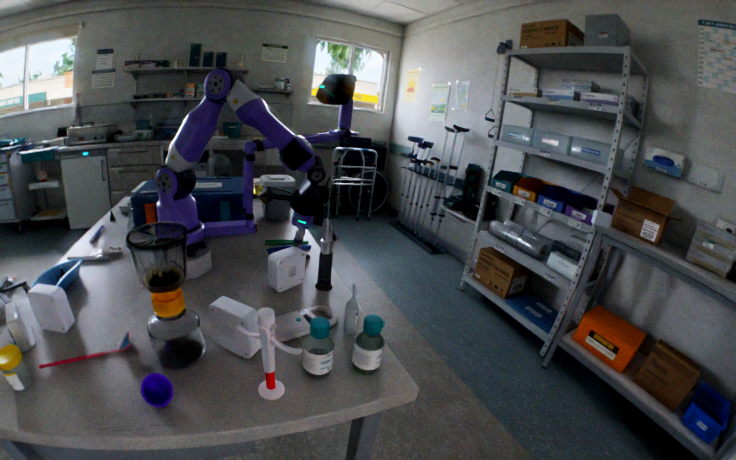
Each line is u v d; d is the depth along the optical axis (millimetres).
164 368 373
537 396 1319
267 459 932
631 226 1135
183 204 588
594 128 1572
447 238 3106
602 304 1588
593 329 1298
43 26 1733
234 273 665
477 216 2157
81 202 2314
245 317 406
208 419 315
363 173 3508
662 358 936
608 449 938
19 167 1976
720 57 689
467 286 2430
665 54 1002
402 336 1755
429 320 1935
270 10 2835
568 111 1657
